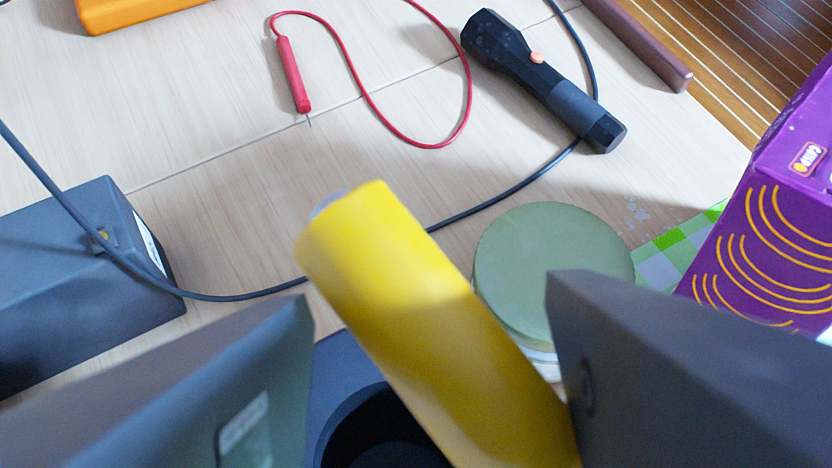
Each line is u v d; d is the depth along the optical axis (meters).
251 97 0.547
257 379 0.083
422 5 0.606
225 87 0.554
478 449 0.097
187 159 0.513
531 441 0.096
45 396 0.060
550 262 0.369
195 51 0.578
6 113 0.542
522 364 0.101
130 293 0.391
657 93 0.542
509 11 0.599
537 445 0.096
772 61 1.766
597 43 0.575
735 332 0.059
